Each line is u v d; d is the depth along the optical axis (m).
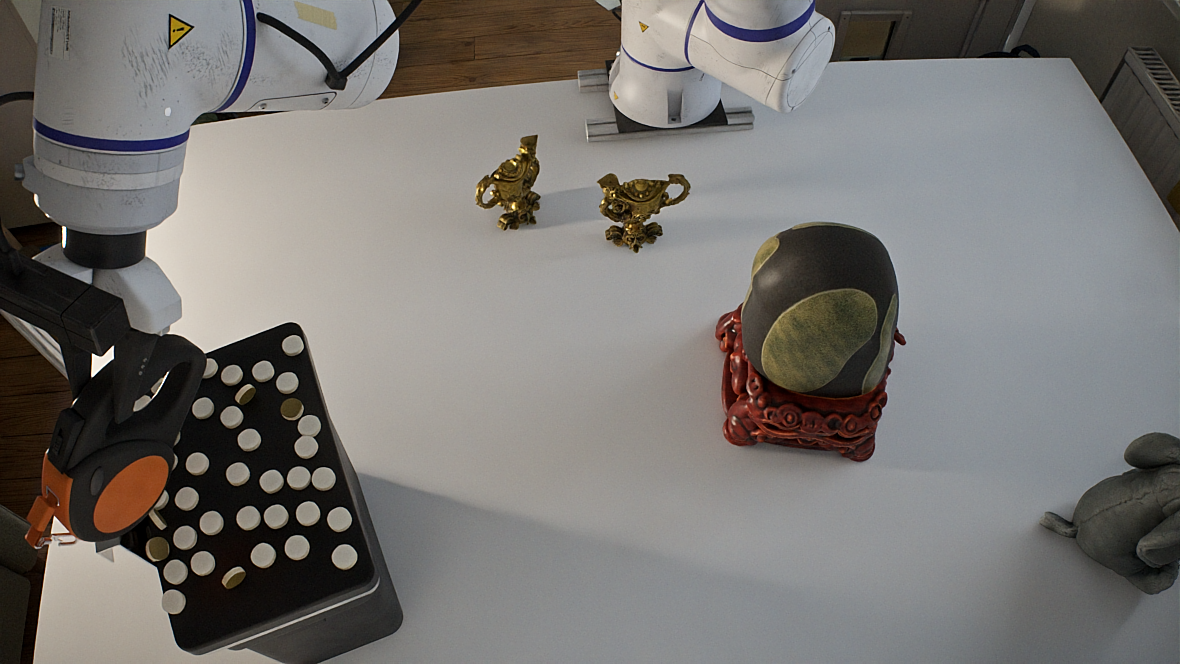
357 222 1.319
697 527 1.037
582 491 1.067
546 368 1.167
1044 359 1.159
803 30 1.082
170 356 0.576
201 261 1.284
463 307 1.225
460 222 1.314
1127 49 1.597
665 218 1.311
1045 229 1.294
